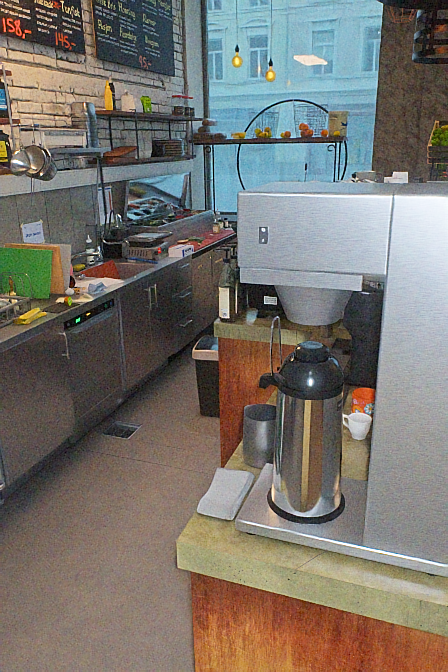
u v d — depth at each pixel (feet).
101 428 12.004
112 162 13.976
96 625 7.092
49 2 12.087
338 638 3.632
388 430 3.154
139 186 16.291
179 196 19.184
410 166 17.519
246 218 3.029
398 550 3.391
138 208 16.619
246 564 3.606
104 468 10.522
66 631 7.011
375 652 3.565
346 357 6.399
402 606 3.299
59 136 11.939
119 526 8.920
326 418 3.496
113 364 12.319
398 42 16.535
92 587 7.701
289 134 18.623
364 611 3.407
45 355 9.884
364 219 2.820
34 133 11.322
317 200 2.868
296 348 3.533
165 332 14.481
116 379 12.537
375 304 5.595
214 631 4.004
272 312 8.724
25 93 11.918
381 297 5.549
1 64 11.180
